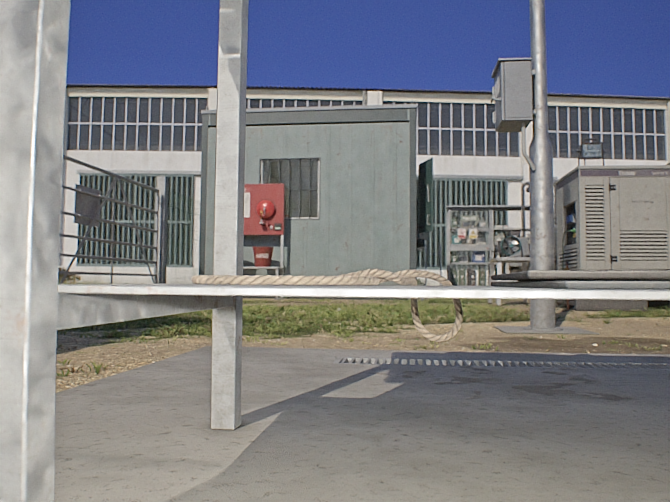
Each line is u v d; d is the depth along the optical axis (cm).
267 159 852.9
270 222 824.1
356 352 204.3
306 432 95.2
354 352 204.3
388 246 822.9
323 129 843.7
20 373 43.4
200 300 81.9
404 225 821.8
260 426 98.9
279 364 173.2
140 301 63.5
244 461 79.4
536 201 310.8
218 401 96.5
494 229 1432.0
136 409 110.3
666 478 72.1
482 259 1410.2
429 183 854.8
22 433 43.2
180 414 106.8
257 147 854.2
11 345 43.6
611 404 117.5
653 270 55.7
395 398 123.9
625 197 526.5
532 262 311.4
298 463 78.8
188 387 134.0
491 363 178.5
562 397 125.1
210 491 67.7
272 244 843.4
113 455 80.9
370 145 834.0
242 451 84.1
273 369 163.2
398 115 831.1
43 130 45.4
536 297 43.5
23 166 44.3
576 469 76.3
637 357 192.3
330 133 842.1
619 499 65.3
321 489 68.9
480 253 1411.6
